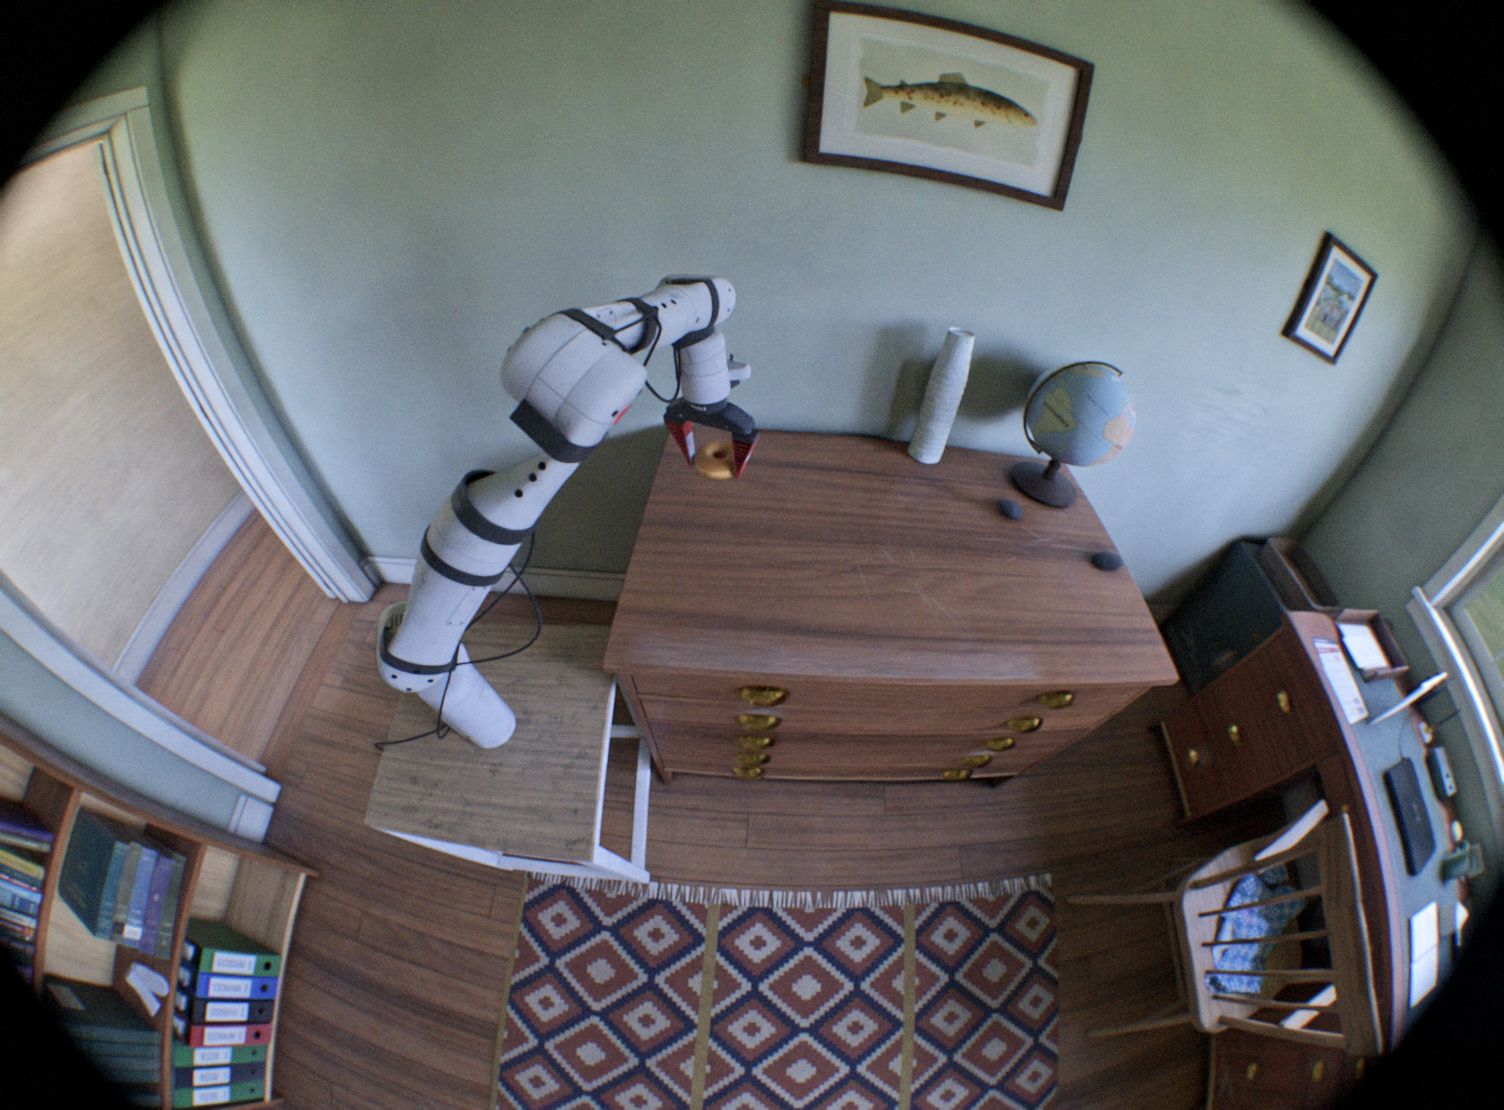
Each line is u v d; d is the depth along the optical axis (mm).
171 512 1560
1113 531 1360
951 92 539
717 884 1153
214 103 366
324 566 1565
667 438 1145
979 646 765
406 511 1501
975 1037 805
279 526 1395
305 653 1553
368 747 1336
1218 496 1178
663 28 489
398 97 529
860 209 763
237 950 607
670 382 1110
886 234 798
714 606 812
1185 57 320
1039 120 542
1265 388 854
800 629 785
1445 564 544
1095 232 701
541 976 934
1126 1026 647
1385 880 325
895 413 1132
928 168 663
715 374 694
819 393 1109
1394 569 776
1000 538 942
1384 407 720
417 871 1090
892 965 982
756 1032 864
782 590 838
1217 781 1029
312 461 1321
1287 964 452
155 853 503
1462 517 469
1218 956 543
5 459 541
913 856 1199
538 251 852
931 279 860
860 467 1082
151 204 439
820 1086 747
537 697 819
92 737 519
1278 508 1162
